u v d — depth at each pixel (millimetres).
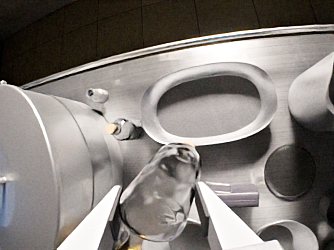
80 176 252
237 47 329
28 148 216
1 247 239
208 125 336
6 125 230
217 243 73
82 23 1538
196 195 115
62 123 259
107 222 85
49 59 1630
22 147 218
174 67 361
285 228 287
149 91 337
